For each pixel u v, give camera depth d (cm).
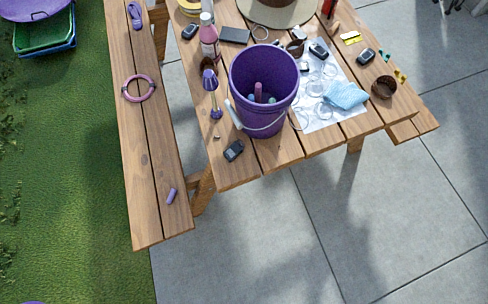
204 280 121.9
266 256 126.8
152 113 110.2
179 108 163.8
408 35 195.0
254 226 133.0
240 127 63.4
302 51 83.1
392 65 123.7
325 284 121.9
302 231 132.2
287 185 142.7
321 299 119.2
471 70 180.8
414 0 212.9
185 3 90.5
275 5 90.5
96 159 148.0
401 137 106.7
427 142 155.5
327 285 121.7
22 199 137.5
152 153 102.1
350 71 83.7
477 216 136.7
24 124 157.1
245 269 124.2
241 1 95.5
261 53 64.2
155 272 123.1
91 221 133.1
